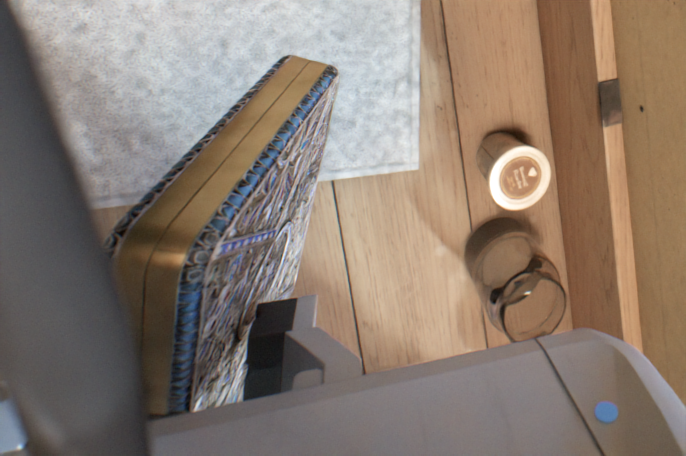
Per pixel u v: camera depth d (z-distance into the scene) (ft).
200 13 1.270
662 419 0.299
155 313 0.298
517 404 0.314
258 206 0.364
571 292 1.782
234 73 1.310
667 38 1.110
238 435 0.273
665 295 1.282
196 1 1.265
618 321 1.438
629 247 1.406
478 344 1.675
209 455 0.260
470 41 1.597
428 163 1.563
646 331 1.410
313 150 0.491
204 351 0.343
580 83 1.443
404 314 1.559
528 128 1.705
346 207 1.465
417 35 1.508
